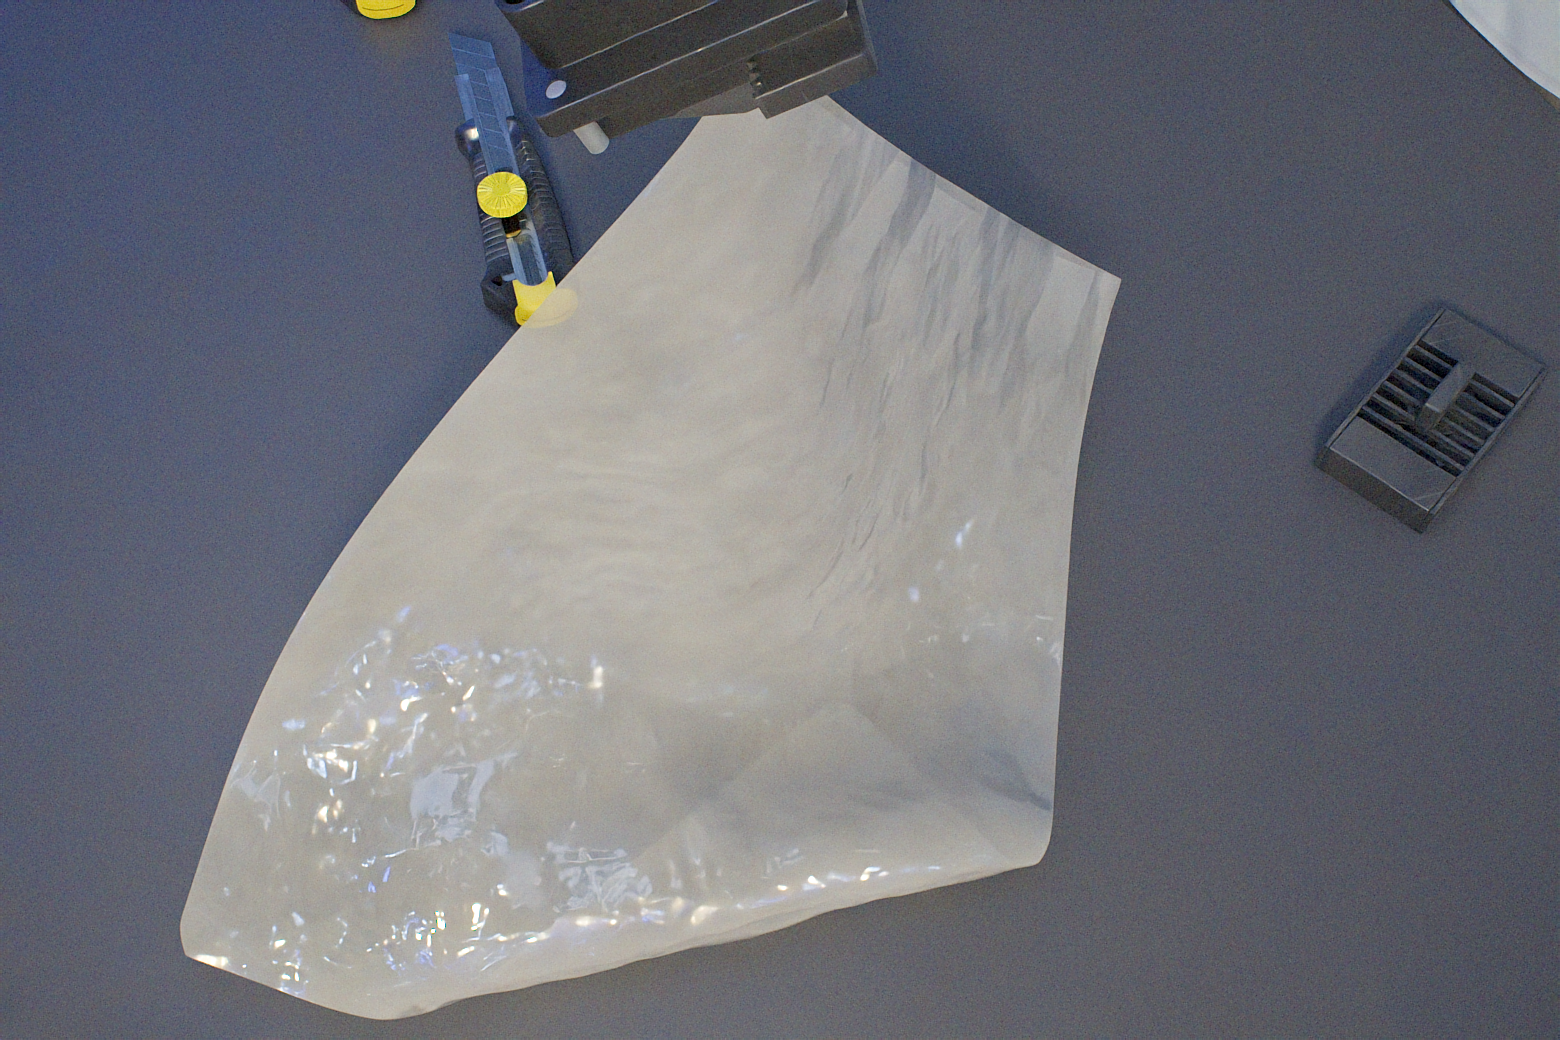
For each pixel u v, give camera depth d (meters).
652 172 0.756
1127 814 0.603
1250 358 0.706
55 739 0.614
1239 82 0.787
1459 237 0.741
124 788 0.605
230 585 0.647
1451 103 0.782
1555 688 0.630
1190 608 0.646
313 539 0.658
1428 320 0.717
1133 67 0.792
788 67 0.354
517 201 0.717
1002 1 0.813
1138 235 0.740
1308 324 0.716
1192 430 0.688
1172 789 0.608
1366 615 0.645
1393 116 0.777
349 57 0.791
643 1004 0.567
